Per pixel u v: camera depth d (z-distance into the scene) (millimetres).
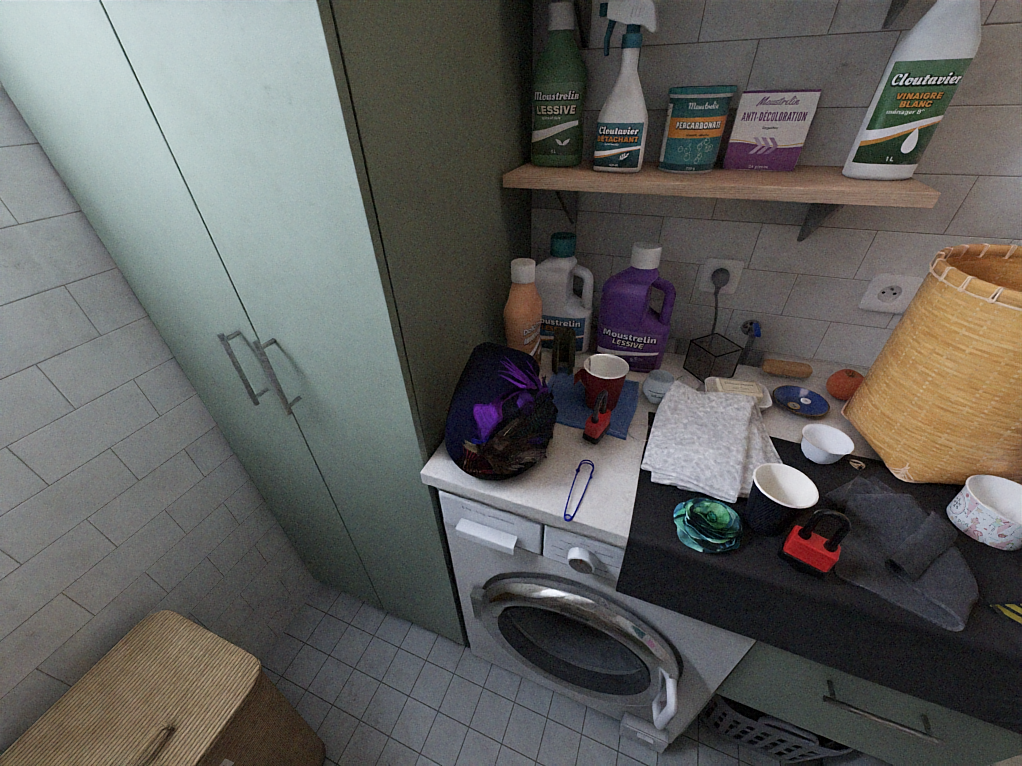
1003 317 526
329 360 674
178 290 719
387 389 662
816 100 669
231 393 868
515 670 1218
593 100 842
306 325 644
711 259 924
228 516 1082
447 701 1198
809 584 549
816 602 542
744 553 587
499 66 714
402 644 1323
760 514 588
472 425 651
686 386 812
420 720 1165
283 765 920
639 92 698
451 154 628
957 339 572
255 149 489
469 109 651
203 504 1010
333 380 703
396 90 489
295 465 956
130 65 488
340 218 501
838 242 828
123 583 877
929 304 608
